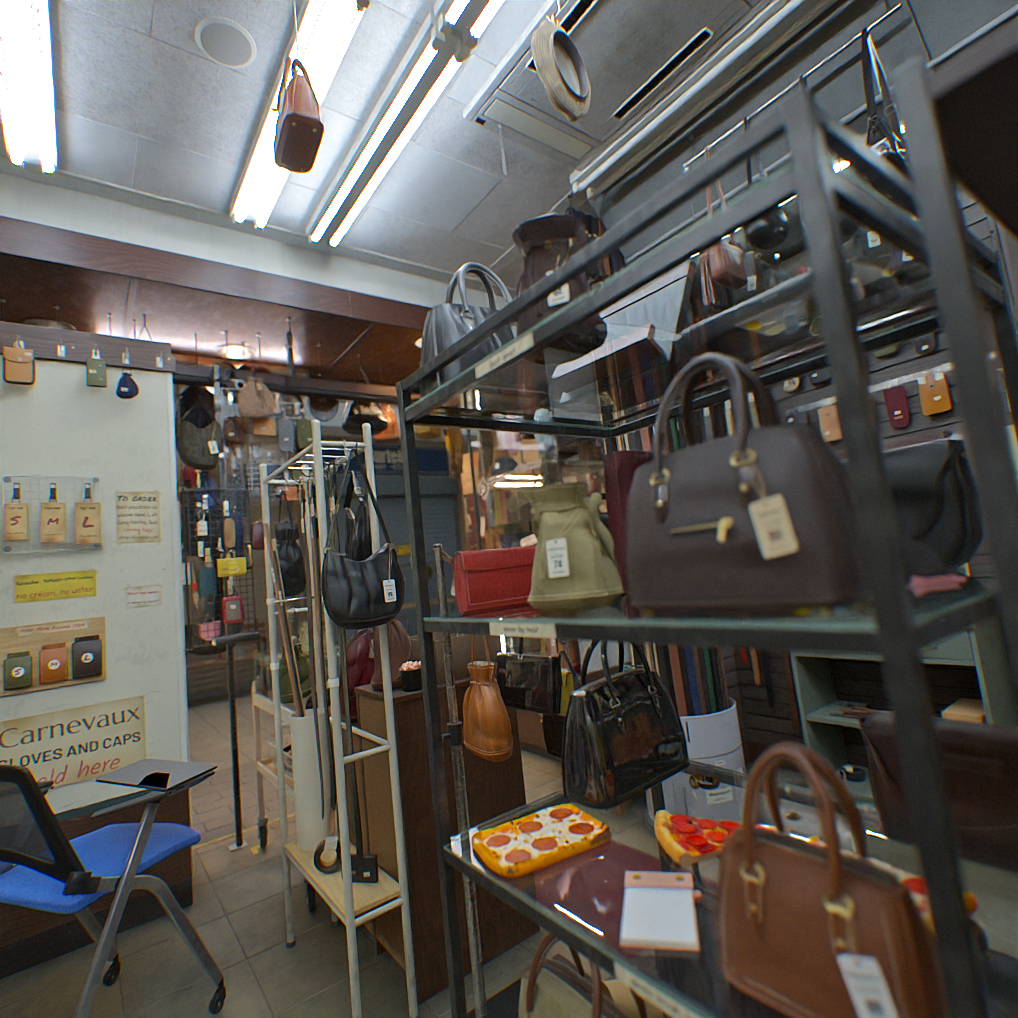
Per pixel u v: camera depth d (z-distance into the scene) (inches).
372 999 62.81
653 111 87.28
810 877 23.17
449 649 57.33
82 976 72.22
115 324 120.44
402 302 126.11
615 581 35.10
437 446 367.98
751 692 119.09
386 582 60.38
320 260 116.89
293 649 75.07
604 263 109.07
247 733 190.67
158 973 71.20
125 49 70.39
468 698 59.63
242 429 115.06
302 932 76.52
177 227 101.51
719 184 90.14
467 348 38.45
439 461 365.73
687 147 93.57
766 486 23.54
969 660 79.79
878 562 18.45
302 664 81.24
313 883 65.45
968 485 32.98
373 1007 61.62
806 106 20.05
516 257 127.34
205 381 118.11
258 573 293.57
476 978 53.55
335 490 64.96
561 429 55.67
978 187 22.27
